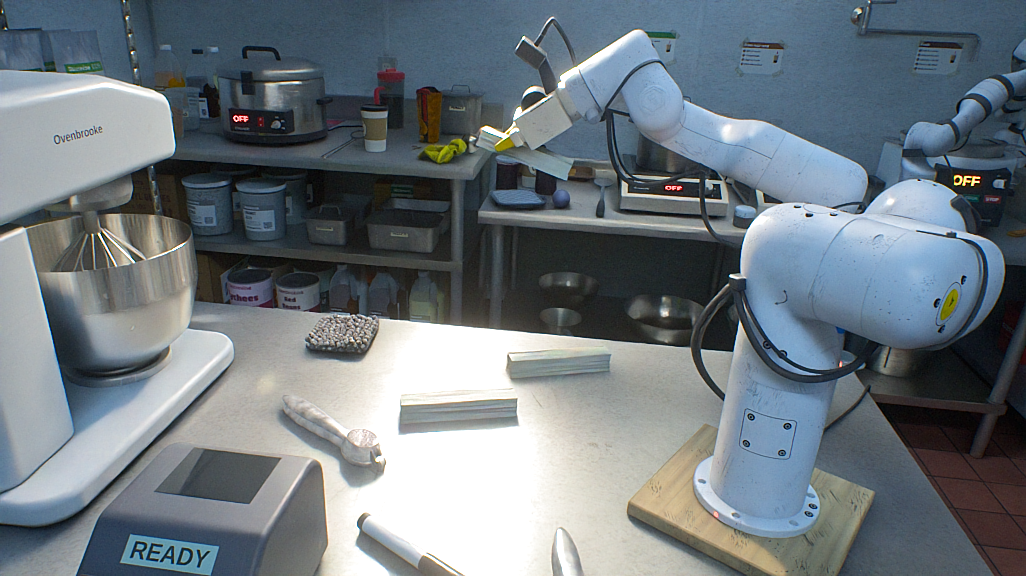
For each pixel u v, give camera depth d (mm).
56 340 771
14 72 725
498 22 2685
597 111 995
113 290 760
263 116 2259
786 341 615
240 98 2262
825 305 573
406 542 644
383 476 762
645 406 915
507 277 3095
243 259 2811
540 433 849
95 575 502
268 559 515
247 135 2304
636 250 2964
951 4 2454
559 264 3037
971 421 2584
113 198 786
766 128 916
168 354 902
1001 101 1988
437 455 800
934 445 2430
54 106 663
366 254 2382
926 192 782
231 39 2852
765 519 681
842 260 555
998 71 2515
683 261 2954
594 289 2880
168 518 521
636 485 764
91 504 704
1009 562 1920
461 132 2638
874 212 821
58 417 717
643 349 1066
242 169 2632
